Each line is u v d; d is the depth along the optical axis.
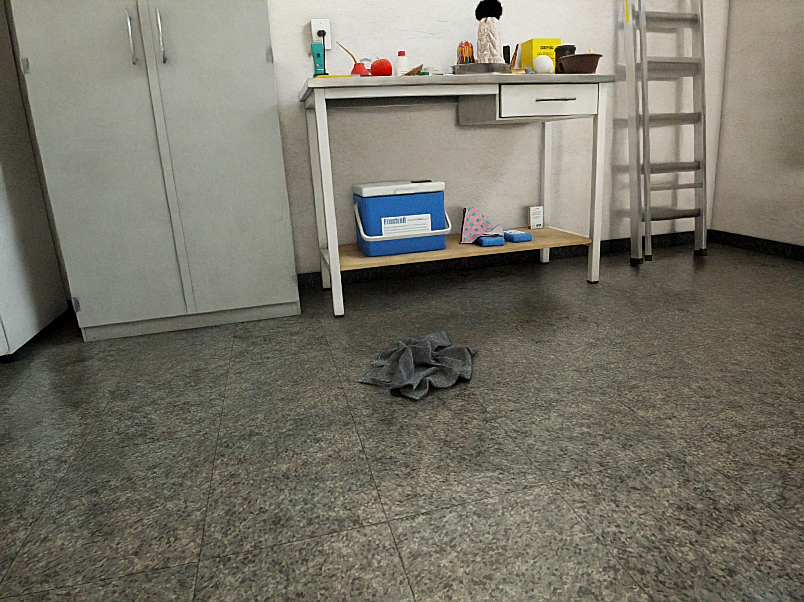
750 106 2.573
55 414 1.303
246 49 1.714
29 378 1.537
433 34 2.260
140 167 1.722
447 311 1.962
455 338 1.686
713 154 2.812
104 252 1.760
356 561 0.789
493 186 2.519
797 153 2.363
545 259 2.600
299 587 0.744
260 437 1.156
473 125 2.415
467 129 2.412
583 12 2.410
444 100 2.263
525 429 1.131
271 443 1.130
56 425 1.246
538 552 0.785
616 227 2.765
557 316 1.839
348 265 1.919
